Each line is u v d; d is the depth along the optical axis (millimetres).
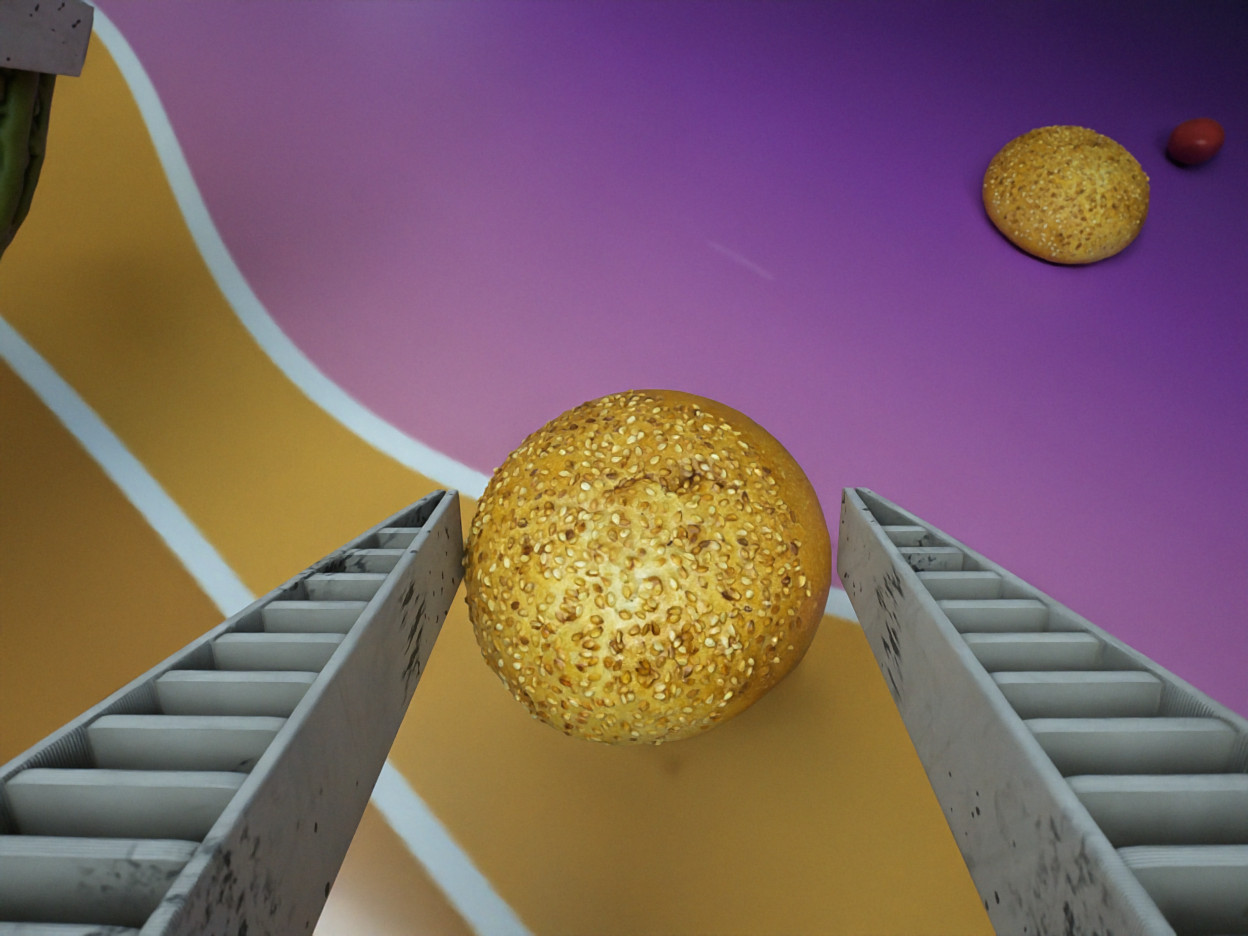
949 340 343
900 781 250
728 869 236
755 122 412
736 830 241
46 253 348
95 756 91
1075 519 301
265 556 280
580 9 458
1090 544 295
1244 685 270
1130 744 87
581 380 324
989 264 367
